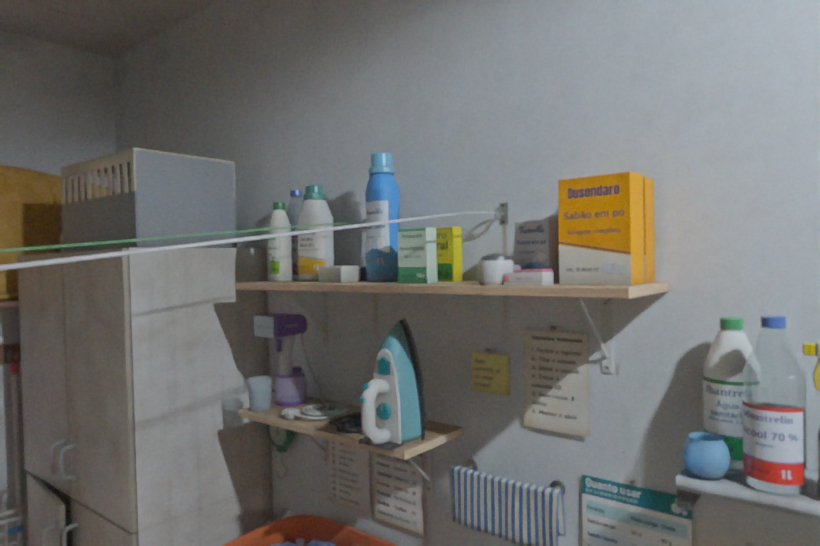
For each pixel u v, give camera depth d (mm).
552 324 1232
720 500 1035
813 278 939
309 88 1697
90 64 2414
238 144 1928
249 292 1802
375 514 1568
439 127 1404
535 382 1253
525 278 1047
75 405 1728
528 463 1278
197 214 1712
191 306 1651
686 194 1056
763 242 981
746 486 882
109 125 2472
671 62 1065
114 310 1544
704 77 1031
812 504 815
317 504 1730
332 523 1626
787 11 950
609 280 990
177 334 1619
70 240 1811
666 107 1073
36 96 2260
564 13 1194
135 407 1527
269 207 1833
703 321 1044
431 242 1257
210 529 1695
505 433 1312
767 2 967
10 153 2192
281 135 1785
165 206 1632
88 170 1723
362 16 1554
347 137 1603
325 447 1695
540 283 1030
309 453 1746
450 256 1306
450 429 1368
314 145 1690
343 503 1647
